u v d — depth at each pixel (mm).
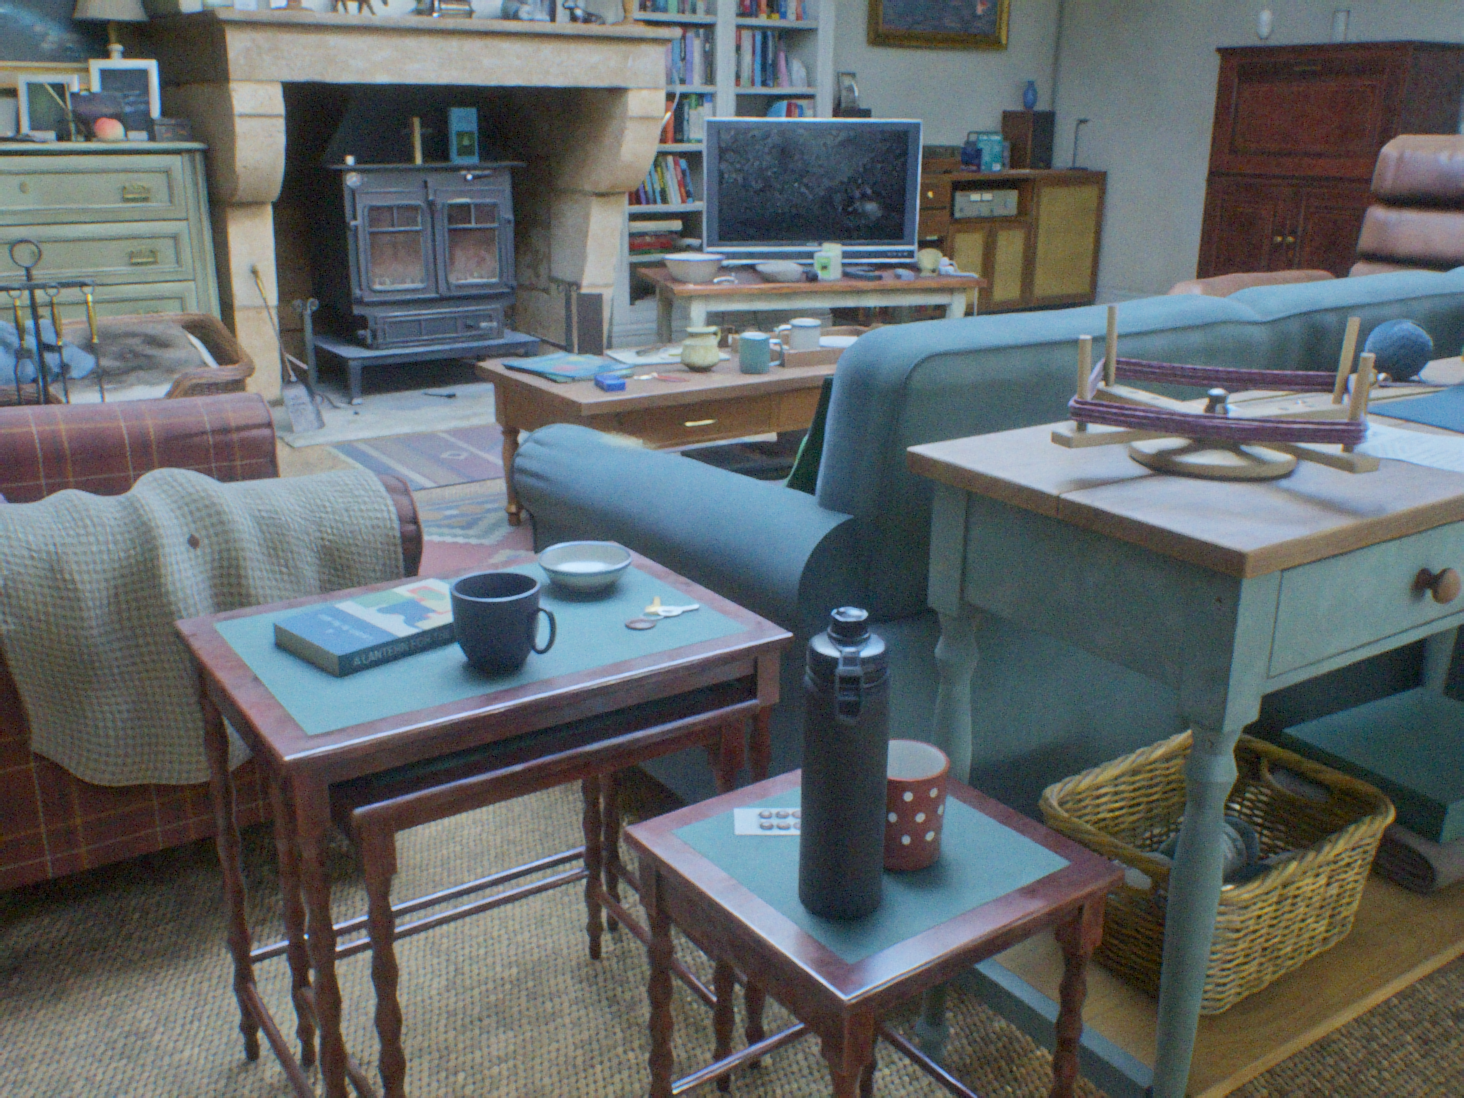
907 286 5409
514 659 1351
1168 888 1409
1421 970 1538
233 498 1767
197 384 4138
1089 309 1766
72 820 1759
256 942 1873
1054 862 1249
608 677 1345
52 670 1654
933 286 5440
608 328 6126
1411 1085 1616
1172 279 7239
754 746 1499
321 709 1267
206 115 4646
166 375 4205
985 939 1138
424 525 3733
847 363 1596
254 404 2432
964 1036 1695
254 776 1885
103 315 4590
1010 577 1368
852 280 5418
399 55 4598
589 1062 1643
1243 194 6288
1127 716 1909
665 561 1858
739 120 5497
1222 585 1153
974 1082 1615
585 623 1485
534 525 2284
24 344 3701
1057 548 1309
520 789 1321
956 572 1428
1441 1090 1609
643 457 1990
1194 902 1244
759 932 1140
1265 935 1450
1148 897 1435
